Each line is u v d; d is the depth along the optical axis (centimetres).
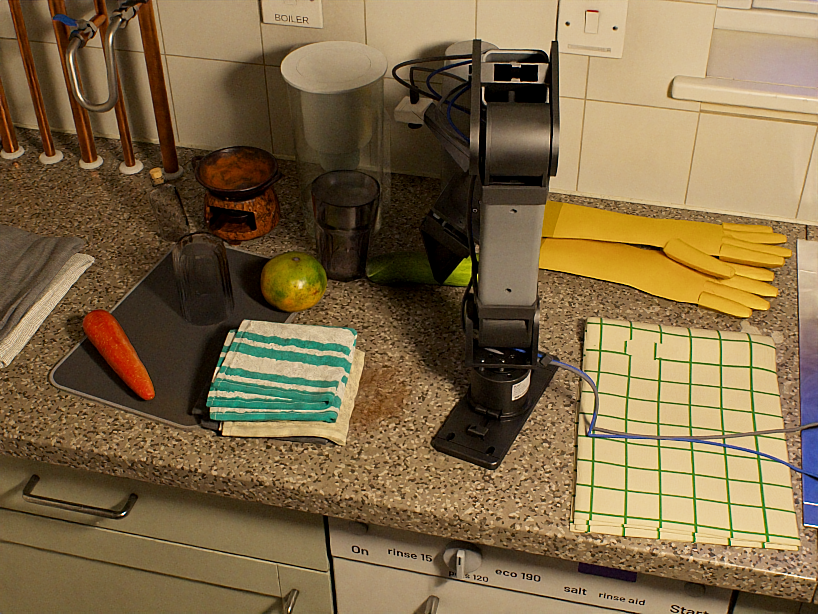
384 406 128.8
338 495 118.9
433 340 137.4
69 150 171.9
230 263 149.0
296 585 137.6
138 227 156.2
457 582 129.7
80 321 140.9
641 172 156.7
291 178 165.2
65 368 133.7
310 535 130.7
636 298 143.2
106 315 134.9
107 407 129.2
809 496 117.3
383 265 143.4
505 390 123.0
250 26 157.0
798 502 117.2
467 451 121.9
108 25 153.4
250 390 124.4
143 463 123.2
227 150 153.6
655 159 155.0
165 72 165.1
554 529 115.0
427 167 164.6
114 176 166.2
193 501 132.0
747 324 139.1
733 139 150.3
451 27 150.0
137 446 124.4
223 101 165.9
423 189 162.6
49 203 161.0
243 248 152.2
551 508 117.1
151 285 145.6
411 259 143.6
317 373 126.2
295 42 156.9
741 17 154.9
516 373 123.2
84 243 153.5
